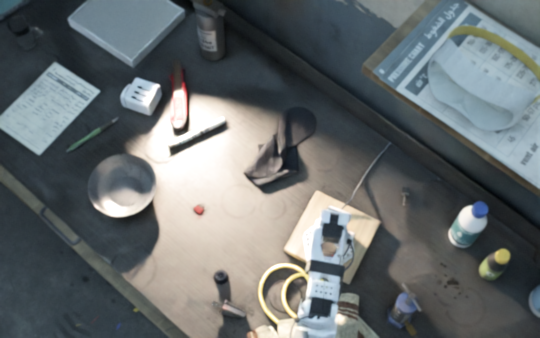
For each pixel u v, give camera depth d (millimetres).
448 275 1433
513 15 1060
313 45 1532
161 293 1405
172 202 1496
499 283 1427
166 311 1388
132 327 2271
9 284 2327
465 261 1447
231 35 1699
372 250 1455
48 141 1556
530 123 993
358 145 1567
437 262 1445
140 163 1506
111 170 1510
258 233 1467
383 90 1468
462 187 1495
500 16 1081
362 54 1425
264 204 1498
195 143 1562
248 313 1390
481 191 1454
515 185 1381
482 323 1389
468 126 989
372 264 1441
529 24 1051
